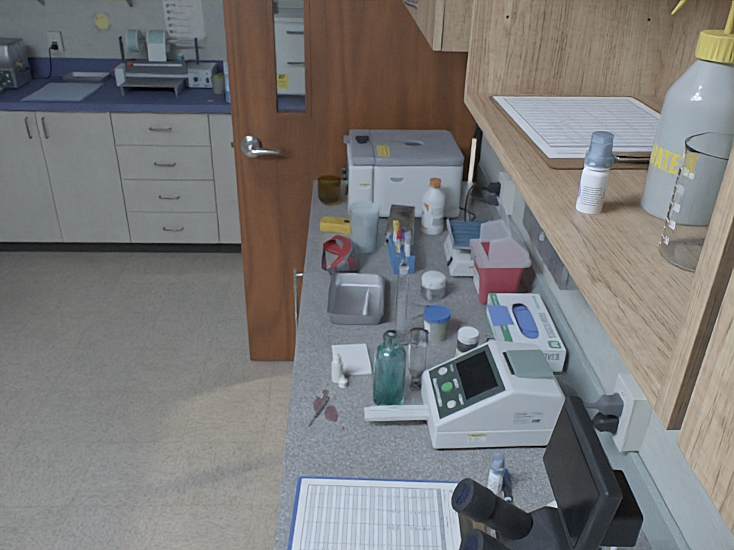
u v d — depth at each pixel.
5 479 2.349
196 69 3.612
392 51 2.348
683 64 0.967
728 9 0.854
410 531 1.078
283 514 1.107
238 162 2.528
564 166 0.736
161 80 3.583
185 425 2.612
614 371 1.254
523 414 1.207
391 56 2.356
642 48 1.010
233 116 2.443
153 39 3.603
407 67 2.376
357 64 2.366
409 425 1.304
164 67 3.613
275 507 2.267
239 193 2.589
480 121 0.929
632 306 0.483
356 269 1.830
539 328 1.499
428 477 1.186
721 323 0.337
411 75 2.390
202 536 2.156
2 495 2.286
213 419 2.646
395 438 1.271
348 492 1.147
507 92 1.036
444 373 1.307
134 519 2.210
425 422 1.313
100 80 3.731
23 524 2.182
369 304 1.695
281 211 2.630
